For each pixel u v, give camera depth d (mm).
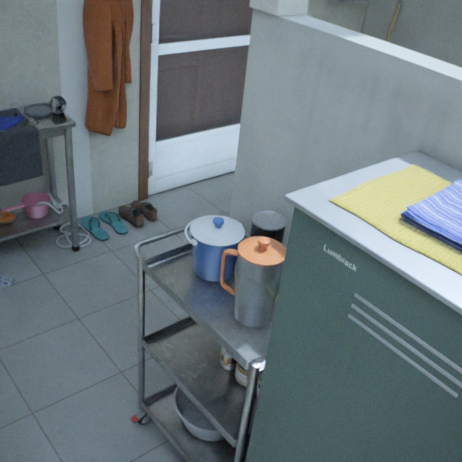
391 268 879
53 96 2788
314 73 1456
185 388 1691
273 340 1231
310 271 1065
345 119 1421
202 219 1666
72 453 1969
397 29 3832
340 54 1370
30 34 2551
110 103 2898
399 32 3828
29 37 2555
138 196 3491
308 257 1058
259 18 1552
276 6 1475
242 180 1837
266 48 1567
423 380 919
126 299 2713
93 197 3272
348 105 1400
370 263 938
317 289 1065
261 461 1438
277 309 1185
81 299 2679
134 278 2856
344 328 1037
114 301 2691
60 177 3056
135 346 2454
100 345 2437
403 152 1312
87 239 3104
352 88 1374
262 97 1642
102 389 2233
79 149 3046
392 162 1202
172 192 3644
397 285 905
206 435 1902
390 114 1309
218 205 3560
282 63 1536
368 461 1094
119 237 3152
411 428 973
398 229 958
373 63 1302
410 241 929
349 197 1039
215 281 1659
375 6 3913
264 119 1664
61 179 3067
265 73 1601
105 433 2058
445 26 3545
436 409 914
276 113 1616
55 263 2893
